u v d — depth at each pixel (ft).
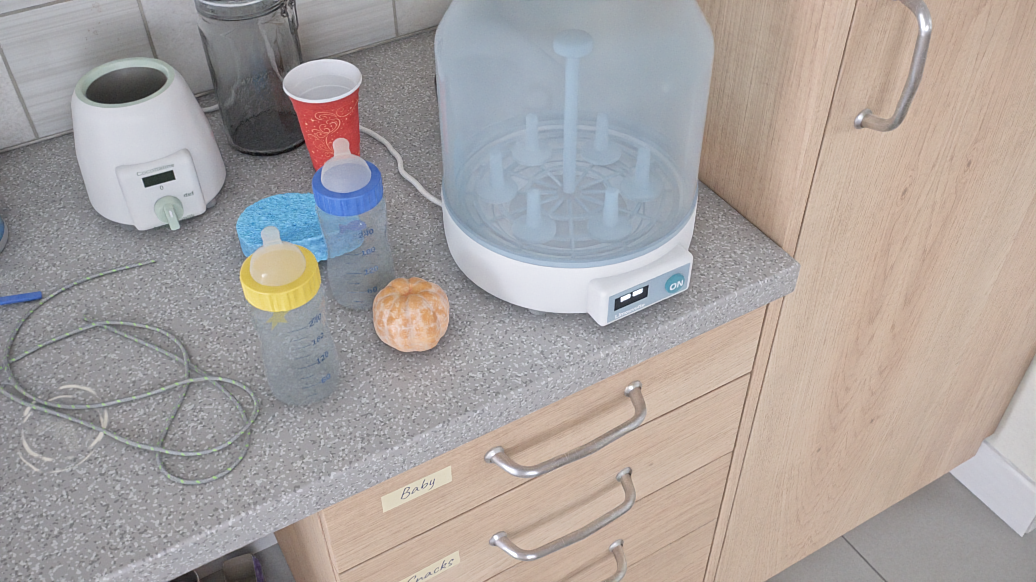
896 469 5.012
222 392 2.712
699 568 4.441
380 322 2.712
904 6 2.709
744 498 4.220
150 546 2.356
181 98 3.087
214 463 2.534
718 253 3.117
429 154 3.532
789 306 3.401
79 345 2.850
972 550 5.690
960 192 3.543
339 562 2.927
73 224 3.261
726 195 3.312
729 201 3.309
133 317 2.933
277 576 5.616
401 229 3.223
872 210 3.296
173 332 2.885
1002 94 3.275
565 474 3.304
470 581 3.413
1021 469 5.622
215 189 3.289
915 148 3.196
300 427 2.618
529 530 3.410
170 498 2.456
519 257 2.752
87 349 2.838
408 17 4.111
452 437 2.668
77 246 3.177
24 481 2.499
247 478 2.499
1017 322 4.634
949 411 4.896
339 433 2.602
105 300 2.989
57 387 2.732
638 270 2.789
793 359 3.662
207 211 3.304
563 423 3.103
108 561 2.327
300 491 2.474
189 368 2.758
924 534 5.772
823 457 4.403
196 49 3.717
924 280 3.833
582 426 3.173
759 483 4.206
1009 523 5.796
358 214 2.694
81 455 2.558
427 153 3.537
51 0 3.345
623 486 3.467
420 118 3.704
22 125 3.552
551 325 2.889
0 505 2.447
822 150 2.928
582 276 2.757
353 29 4.011
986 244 3.927
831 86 2.758
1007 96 3.300
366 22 4.023
